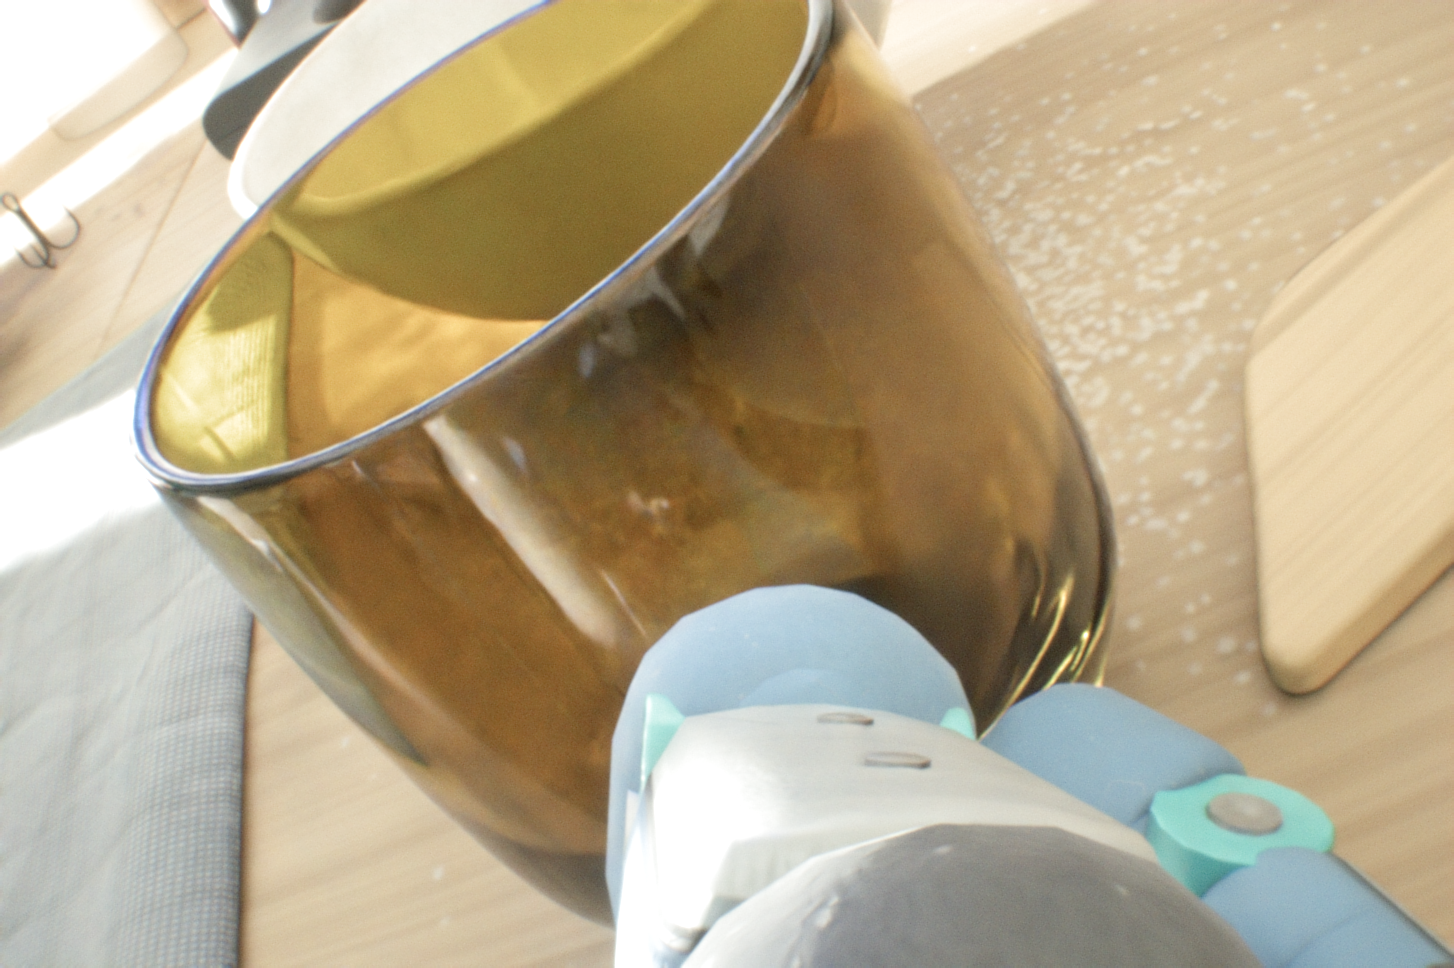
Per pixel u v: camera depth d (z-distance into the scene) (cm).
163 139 61.3
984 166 28.3
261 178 29.5
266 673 28.6
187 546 33.2
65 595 34.9
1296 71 25.5
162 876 24.3
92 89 78.3
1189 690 18.0
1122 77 28.1
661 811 5.8
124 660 31.0
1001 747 12.5
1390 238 20.4
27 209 66.5
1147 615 19.2
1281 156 24.1
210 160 55.0
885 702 7.5
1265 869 10.5
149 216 54.2
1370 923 9.8
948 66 31.7
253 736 27.3
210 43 69.8
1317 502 18.0
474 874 22.0
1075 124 27.8
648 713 7.5
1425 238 20.0
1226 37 27.4
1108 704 12.4
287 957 22.7
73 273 54.5
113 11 76.1
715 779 5.2
